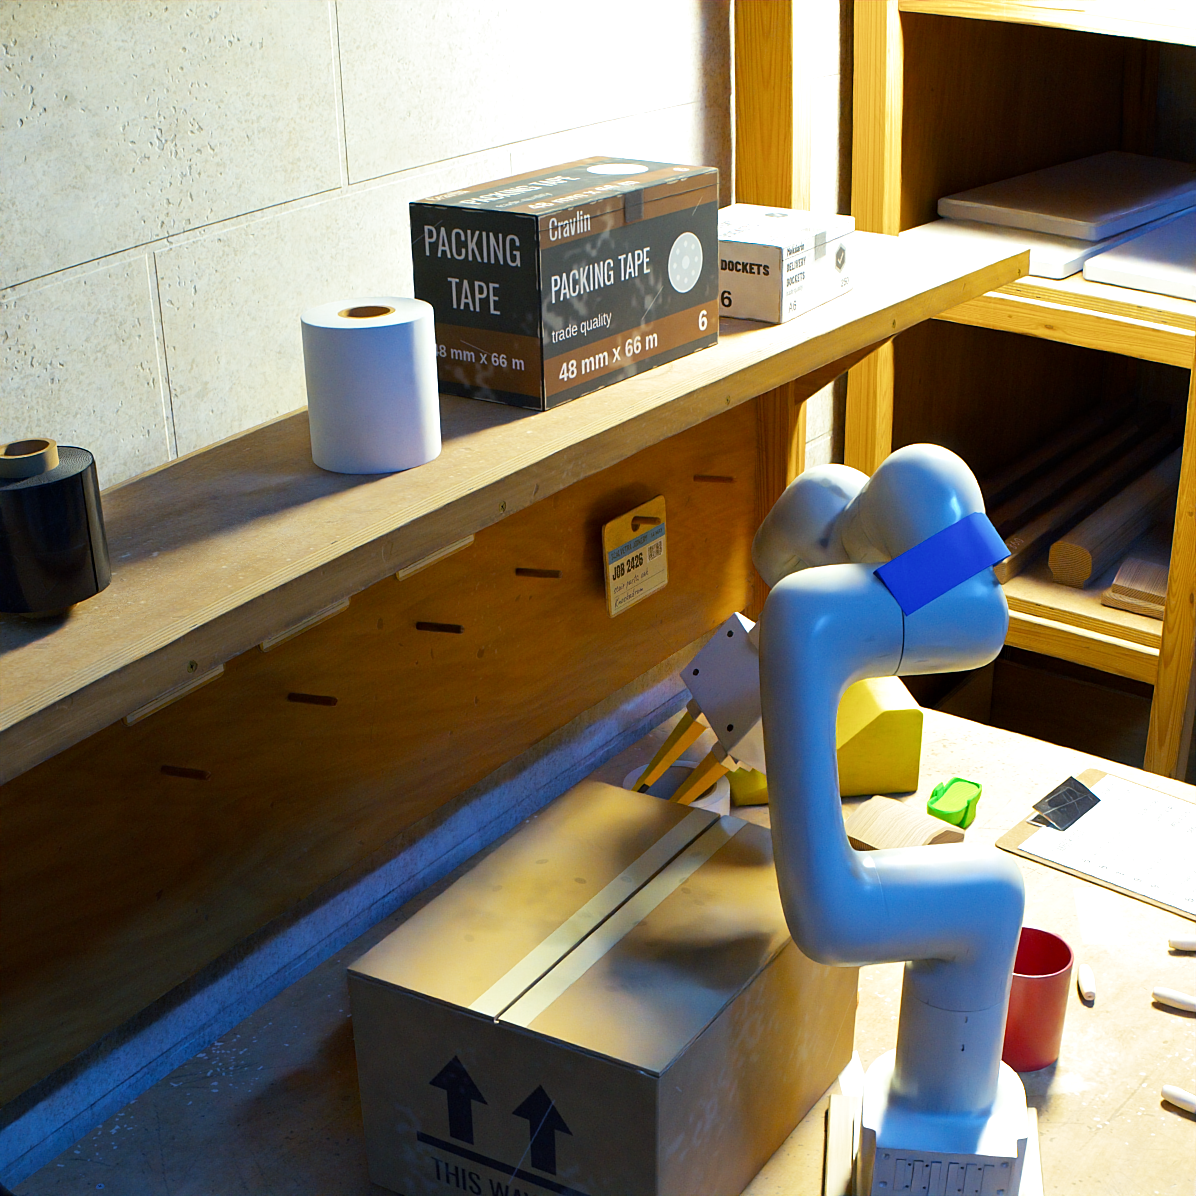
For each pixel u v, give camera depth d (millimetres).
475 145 1561
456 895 1481
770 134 1817
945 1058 1390
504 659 1799
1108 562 2369
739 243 1531
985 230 2181
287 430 1356
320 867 1682
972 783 1961
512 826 2007
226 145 1335
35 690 1012
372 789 1704
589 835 1547
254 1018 1716
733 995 1362
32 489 1025
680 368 1451
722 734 1556
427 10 1444
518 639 1806
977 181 2330
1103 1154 1524
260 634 1084
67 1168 1559
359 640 1613
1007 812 1967
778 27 1740
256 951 1731
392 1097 1457
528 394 1363
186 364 1396
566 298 1332
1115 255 2089
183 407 1411
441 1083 1418
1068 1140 1539
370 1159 1514
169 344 1373
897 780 1989
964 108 2230
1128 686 2764
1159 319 1985
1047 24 1839
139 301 1332
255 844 1598
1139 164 2505
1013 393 2656
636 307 1402
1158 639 2213
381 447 1254
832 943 1312
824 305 1613
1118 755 2771
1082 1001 1693
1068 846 1900
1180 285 2007
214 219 1357
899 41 1954
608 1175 1374
